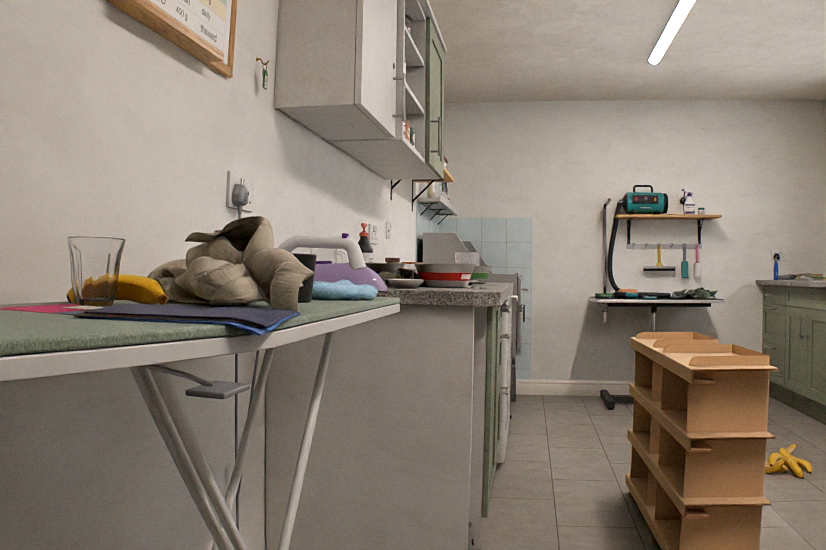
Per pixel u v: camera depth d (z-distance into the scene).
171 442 0.874
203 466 0.896
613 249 5.022
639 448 2.470
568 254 5.194
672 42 3.808
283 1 1.872
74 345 0.488
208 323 0.648
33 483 0.888
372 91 1.930
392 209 3.487
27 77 0.895
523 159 5.332
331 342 1.357
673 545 1.922
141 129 1.200
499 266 5.296
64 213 0.985
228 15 1.533
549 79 4.723
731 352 2.149
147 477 1.195
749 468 1.794
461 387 1.669
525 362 5.188
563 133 5.279
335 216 2.457
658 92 4.917
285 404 1.764
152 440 1.220
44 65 0.930
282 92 1.848
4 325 0.534
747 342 4.829
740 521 1.781
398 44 2.314
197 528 1.377
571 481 2.913
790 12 3.190
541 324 5.194
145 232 1.217
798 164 4.846
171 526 1.270
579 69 4.453
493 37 3.901
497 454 2.888
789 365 4.219
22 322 0.570
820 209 4.780
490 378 2.201
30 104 0.904
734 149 4.971
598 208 5.172
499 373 2.883
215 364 1.495
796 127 4.870
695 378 1.850
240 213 1.584
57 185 0.968
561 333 5.154
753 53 3.880
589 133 5.234
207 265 0.911
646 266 4.997
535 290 5.226
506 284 2.660
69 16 0.981
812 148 4.829
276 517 1.743
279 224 1.901
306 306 1.019
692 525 1.808
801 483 2.656
